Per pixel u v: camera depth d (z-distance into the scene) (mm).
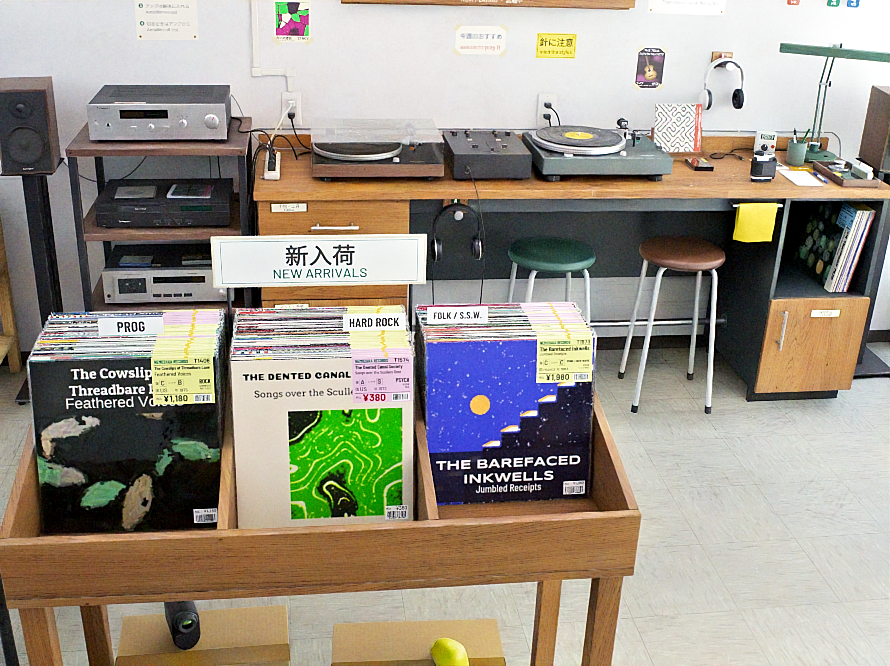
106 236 3315
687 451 3566
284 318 1938
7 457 3367
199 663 2009
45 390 1752
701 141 3828
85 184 3722
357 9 3599
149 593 1672
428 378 1882
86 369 1755
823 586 2902
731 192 3462
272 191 3250
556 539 1736
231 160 3760
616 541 1756
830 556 3034
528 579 1764
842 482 3413
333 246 1927
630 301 4222
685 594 2853
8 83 3346
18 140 3324
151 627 2100
